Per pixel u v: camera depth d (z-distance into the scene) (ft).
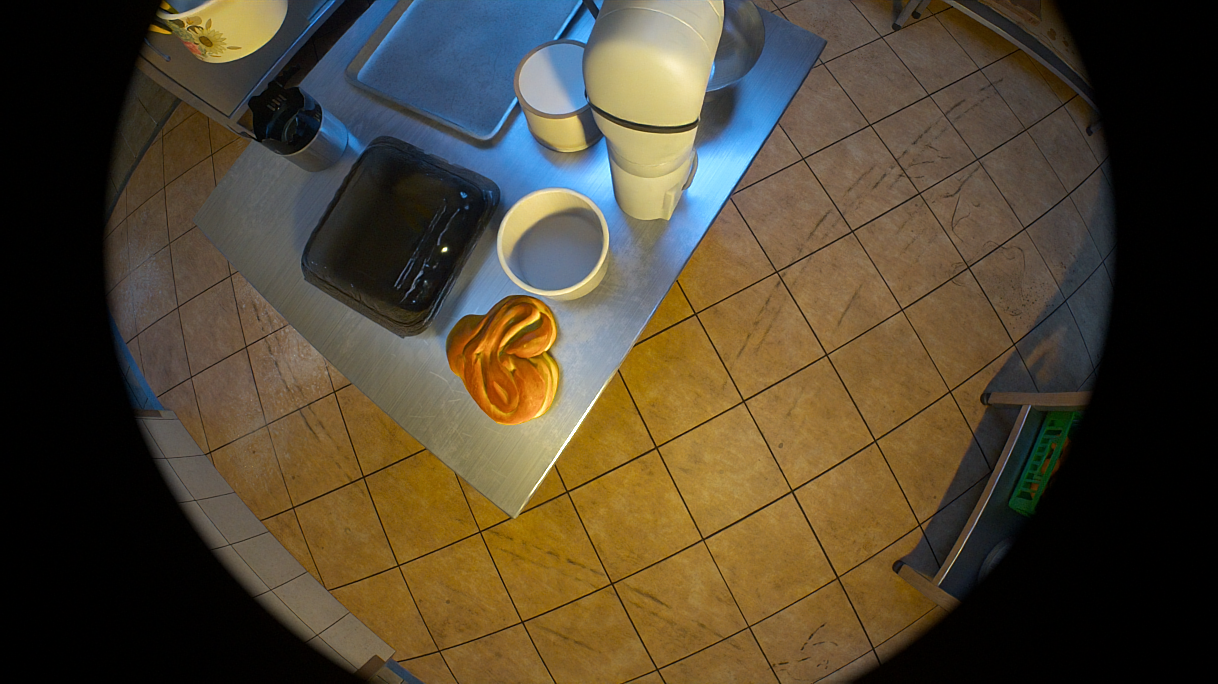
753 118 2.009
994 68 5.175
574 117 1.776
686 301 4.662
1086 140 4.823
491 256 1.917
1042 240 4.542
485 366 1.642
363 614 3.983
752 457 4.209
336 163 2.100
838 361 4.391
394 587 4.059
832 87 5.227
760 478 4.151
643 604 3.905
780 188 4.927
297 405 4.628
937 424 4.140
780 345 4.477
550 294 1.579
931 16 5.441
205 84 4.462
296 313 1.908
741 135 1.990
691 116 1.073
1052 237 4.539
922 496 3.966
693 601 3.881
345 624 3.773
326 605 3.849
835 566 3.864
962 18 5.409
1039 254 4.503
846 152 4.990
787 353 4.451
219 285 5.088
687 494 4.161
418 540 4.183
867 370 4.344
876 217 4.771
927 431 4.132
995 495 3.242
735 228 4.839
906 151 4.945
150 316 5.049
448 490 4.305
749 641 3.732
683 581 3.940
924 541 3.842
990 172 4.806
